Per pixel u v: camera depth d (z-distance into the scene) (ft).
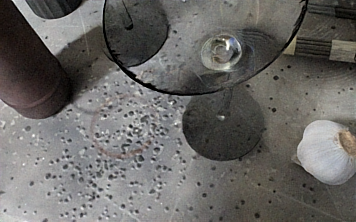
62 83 1.233
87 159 1.188
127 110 1.243
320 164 0.952
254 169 1.104
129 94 1.268
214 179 1.107
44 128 1.256
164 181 1.124
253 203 1.063
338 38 1.253
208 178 1.111
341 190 1.047
